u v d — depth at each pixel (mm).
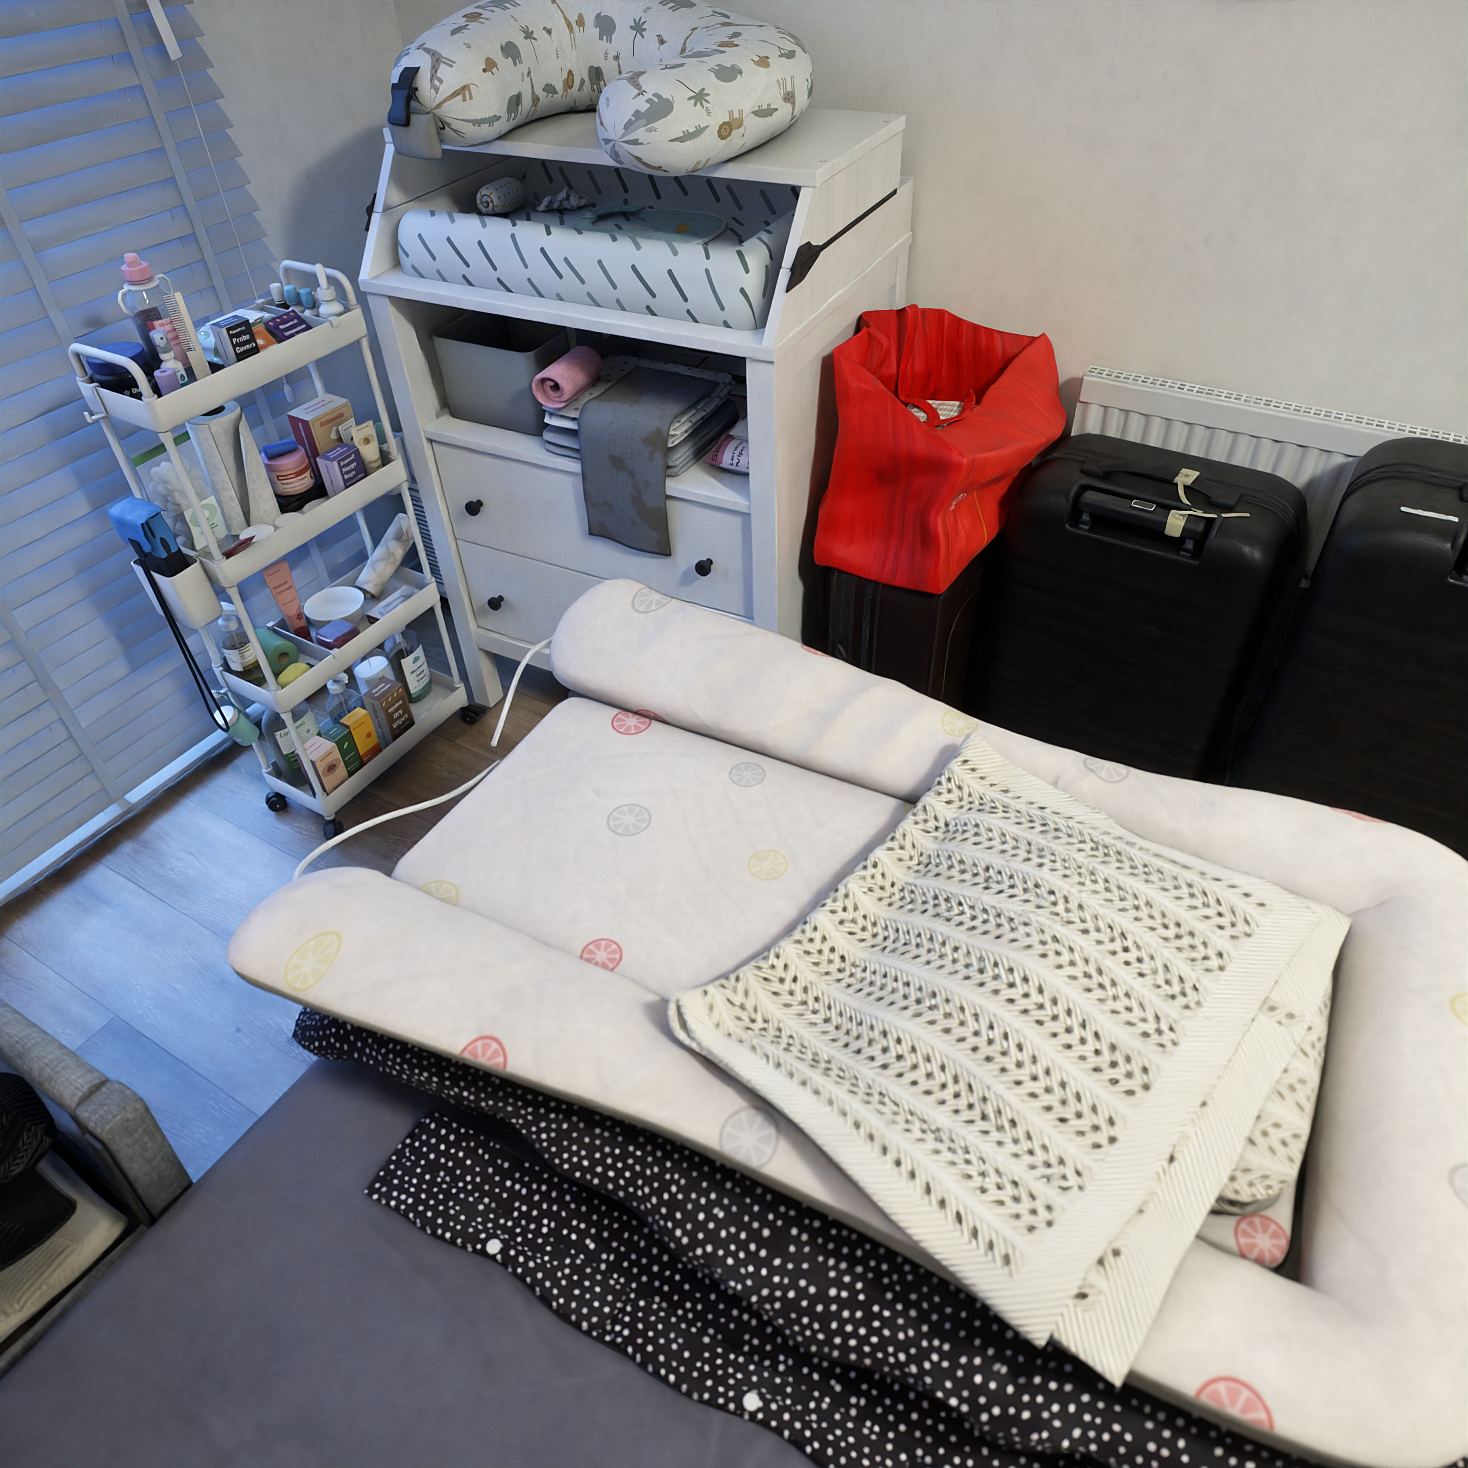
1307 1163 757
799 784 1061
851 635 1749
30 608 1759
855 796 1046
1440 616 1293
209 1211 907
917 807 980
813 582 1848
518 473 1796
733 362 1965
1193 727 1652
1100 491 1556
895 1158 702
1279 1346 631
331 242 2073
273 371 1548
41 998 1741
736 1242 761
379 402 1743
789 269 1390
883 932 891
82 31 1556
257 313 1606
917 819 970
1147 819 965
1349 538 1307
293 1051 1649
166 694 2020
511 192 1733
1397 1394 608
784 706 1091
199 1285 864
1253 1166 711
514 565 1949
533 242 1535
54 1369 821
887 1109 748
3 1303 937
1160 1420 671
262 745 2189
